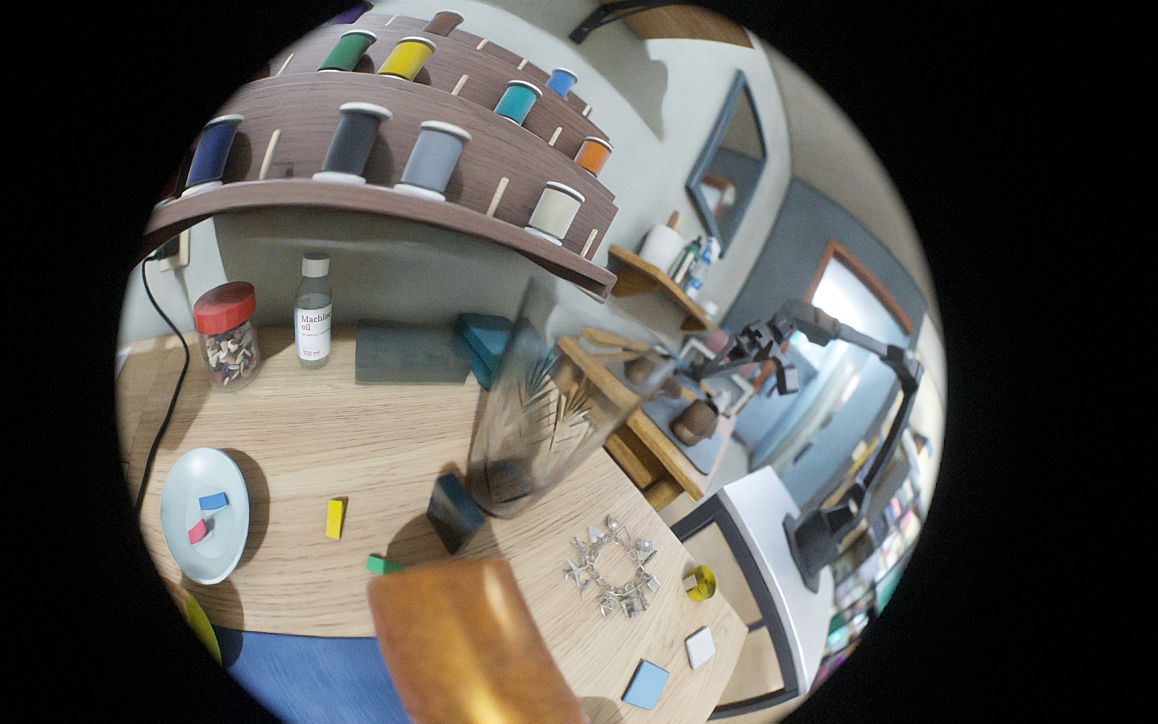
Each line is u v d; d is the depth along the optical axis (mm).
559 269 278
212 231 76
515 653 59
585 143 179
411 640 54
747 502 287
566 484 243
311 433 157
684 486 335
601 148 176
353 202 84
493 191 155
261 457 114
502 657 56
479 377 313
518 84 104
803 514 823
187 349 90
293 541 92
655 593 167
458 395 280
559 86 140
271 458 120
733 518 261
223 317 90
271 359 177
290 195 59
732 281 1004
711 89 189
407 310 330
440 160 98
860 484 150
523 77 112
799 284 860
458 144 96
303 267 146
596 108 221
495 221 137
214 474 69
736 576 1025
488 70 97
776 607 136
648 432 387
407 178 100
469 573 82
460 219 125
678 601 163
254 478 100
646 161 329
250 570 56
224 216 80
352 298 269
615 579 172
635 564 190
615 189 355
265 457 117
